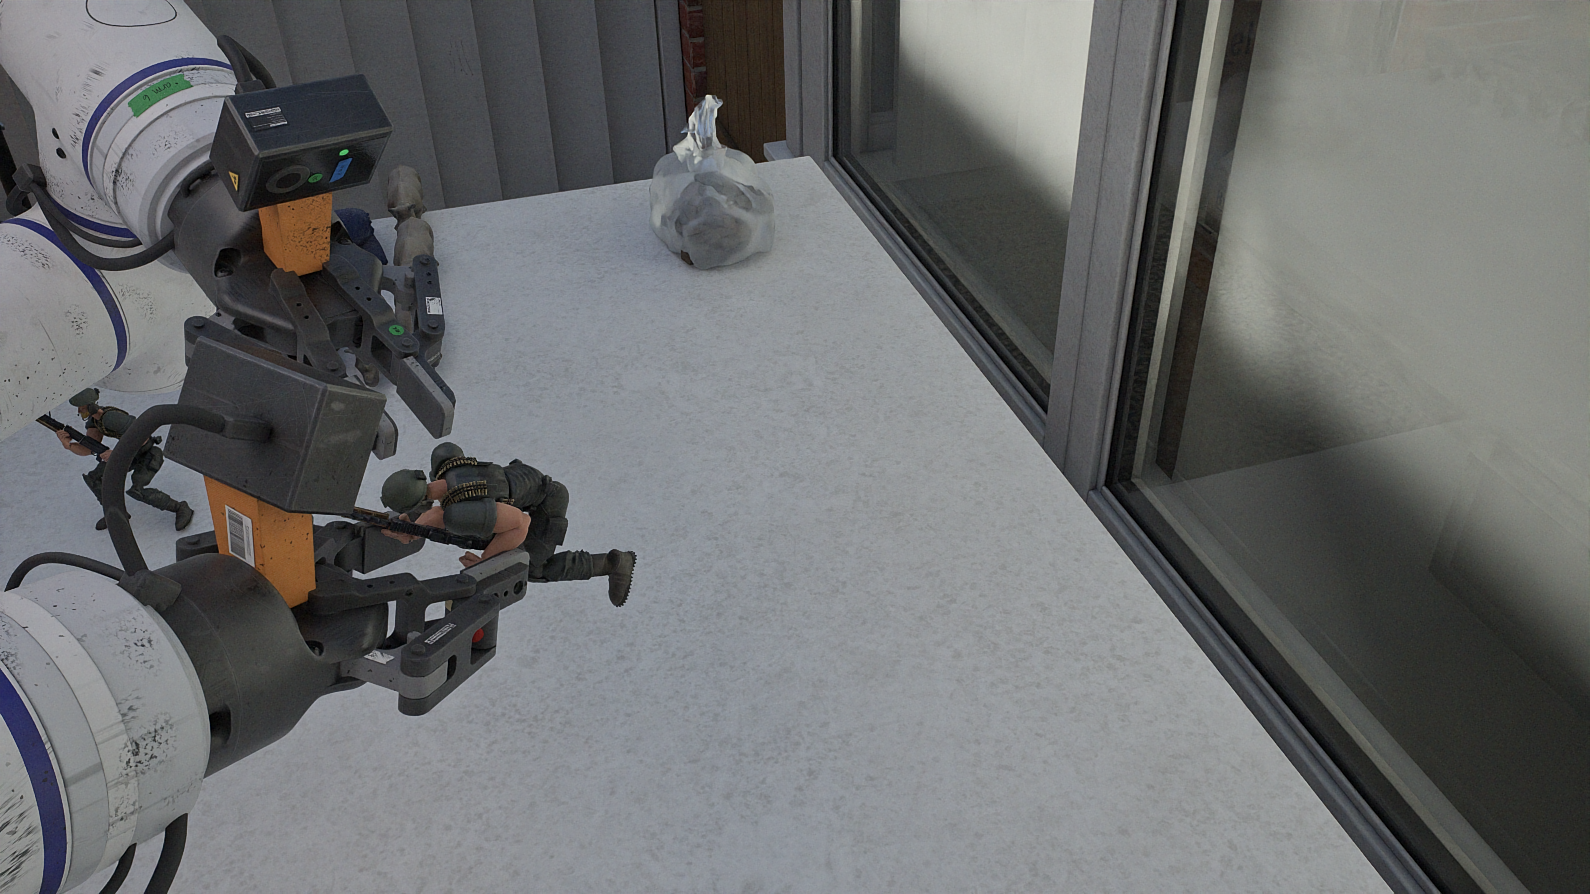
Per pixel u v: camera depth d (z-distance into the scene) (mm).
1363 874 779
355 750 871
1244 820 812
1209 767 847
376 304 631
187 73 655
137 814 405
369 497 1094
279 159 561
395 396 1218
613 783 845
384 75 3079
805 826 815
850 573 1006
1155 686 905
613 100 3282
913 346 1273
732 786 841
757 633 955
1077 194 1376
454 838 812
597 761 860
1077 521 1052
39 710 375
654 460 1129
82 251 682
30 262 697
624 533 1050
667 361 1258
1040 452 1128
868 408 1187
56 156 696
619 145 3354
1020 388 1644
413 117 3155
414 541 597
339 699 909
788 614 970
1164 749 859
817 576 1004
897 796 832
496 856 801
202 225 626
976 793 833
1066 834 806
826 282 1379
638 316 1329
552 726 885
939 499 1078
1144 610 967
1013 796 831
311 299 628
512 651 944
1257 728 872
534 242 1466
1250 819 813
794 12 2207
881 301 1345
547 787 843
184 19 692
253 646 448
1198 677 911
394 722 891
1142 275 1317
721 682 916
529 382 1233
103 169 649
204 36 691
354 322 633
